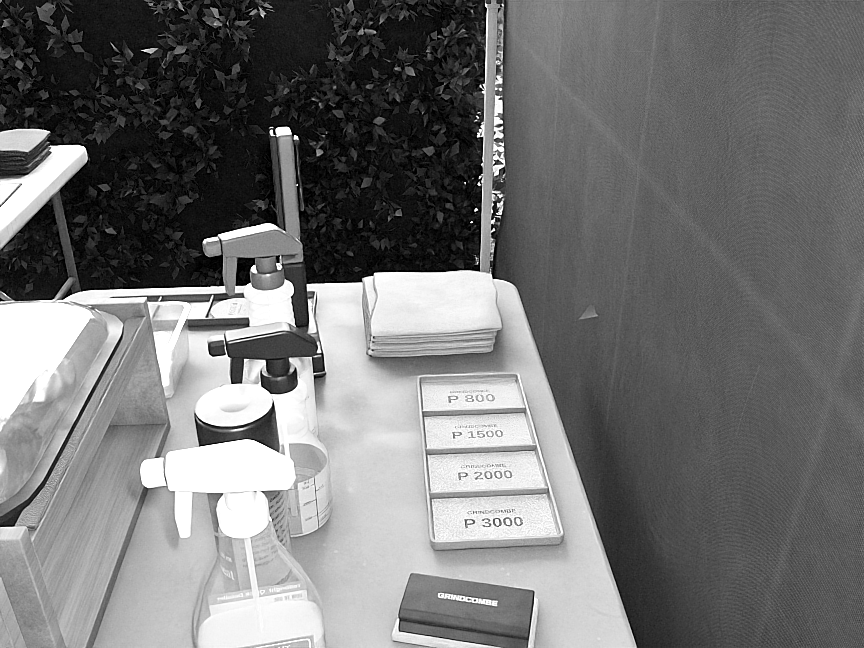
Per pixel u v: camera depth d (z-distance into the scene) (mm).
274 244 860
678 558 907
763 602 695
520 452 973
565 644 735
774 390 667
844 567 564
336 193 2657
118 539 828
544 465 938
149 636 740
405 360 1166
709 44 774
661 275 939
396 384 1112
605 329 1192
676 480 908
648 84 960
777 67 641
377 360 1166
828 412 583
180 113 2511
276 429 686
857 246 540
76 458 709
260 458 561
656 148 940
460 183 2656
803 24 597
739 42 708
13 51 2433
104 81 2500
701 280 818
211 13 2293
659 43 916
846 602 562
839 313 565
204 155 2496
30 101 2486
